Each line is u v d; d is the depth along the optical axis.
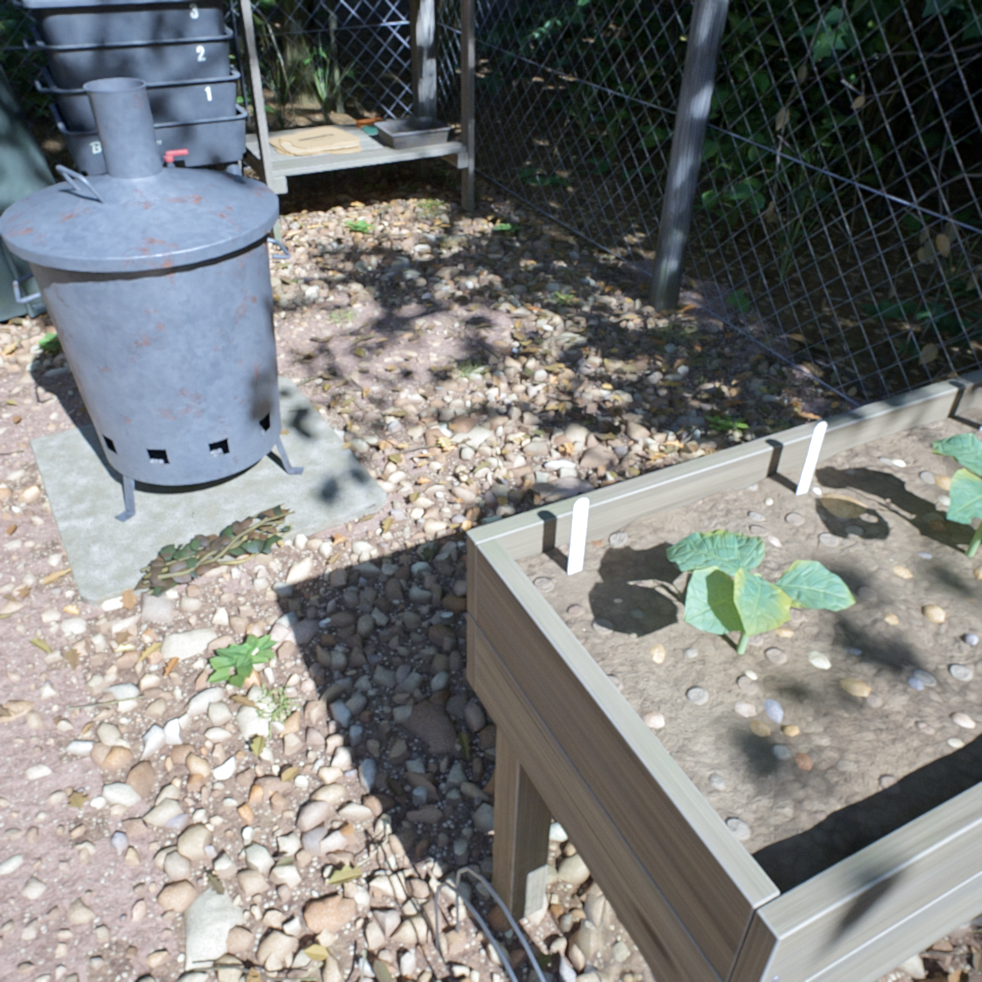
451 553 1.667
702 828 0.541
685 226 2.392
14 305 2.410
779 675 0.688
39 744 1.306
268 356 1.666
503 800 0.971
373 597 1.573
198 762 1.276
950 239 1.819
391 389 2.158
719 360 2.293
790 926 0.493
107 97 1.375
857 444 0.952
